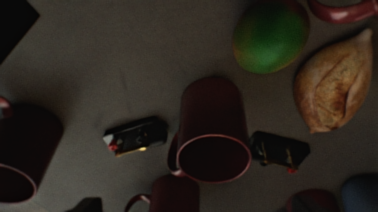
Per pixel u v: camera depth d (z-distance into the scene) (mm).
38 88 423
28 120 420
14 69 405
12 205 1736
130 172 530
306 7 342
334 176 520
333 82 345
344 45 349
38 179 398
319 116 374
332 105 360
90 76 408
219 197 568
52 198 582
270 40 276
